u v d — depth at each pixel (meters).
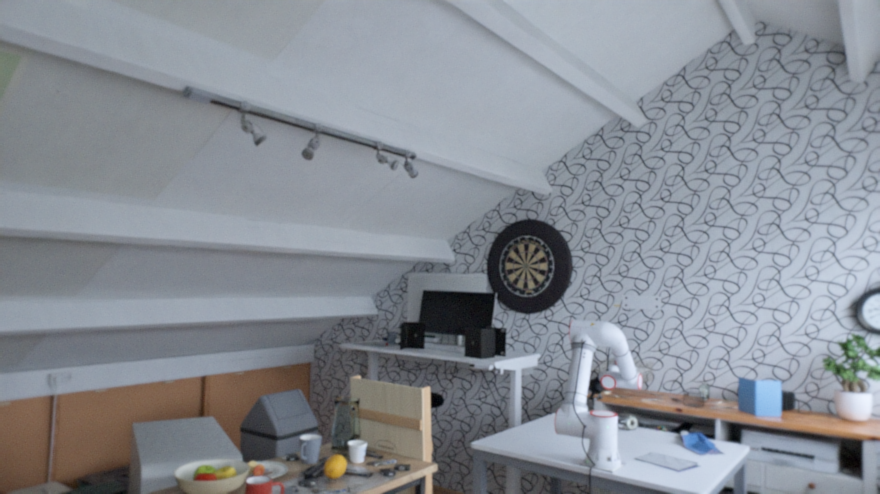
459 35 2.699
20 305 3.128
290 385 5.489
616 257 4.044
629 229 4.003
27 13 1.702
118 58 1.870
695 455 2.836
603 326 2.803
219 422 4.900
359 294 5.126
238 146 2.751
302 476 2.136
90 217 2.625
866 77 3.294
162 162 2.635
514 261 4.438
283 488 1.839
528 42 2.685
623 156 4.052
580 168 4.226
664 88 3.919
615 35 3.215
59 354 3.832
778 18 3.435
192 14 2.042
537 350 4.342
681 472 2.573
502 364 3.865
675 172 3.851
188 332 4.351
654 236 3.906
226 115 2.540
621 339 2.799
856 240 3.281
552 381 4.263
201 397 4.803
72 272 3.092
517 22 2.603
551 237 4.276
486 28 2.732
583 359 2.791
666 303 3.841
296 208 3.442
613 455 2.591
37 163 2.346
